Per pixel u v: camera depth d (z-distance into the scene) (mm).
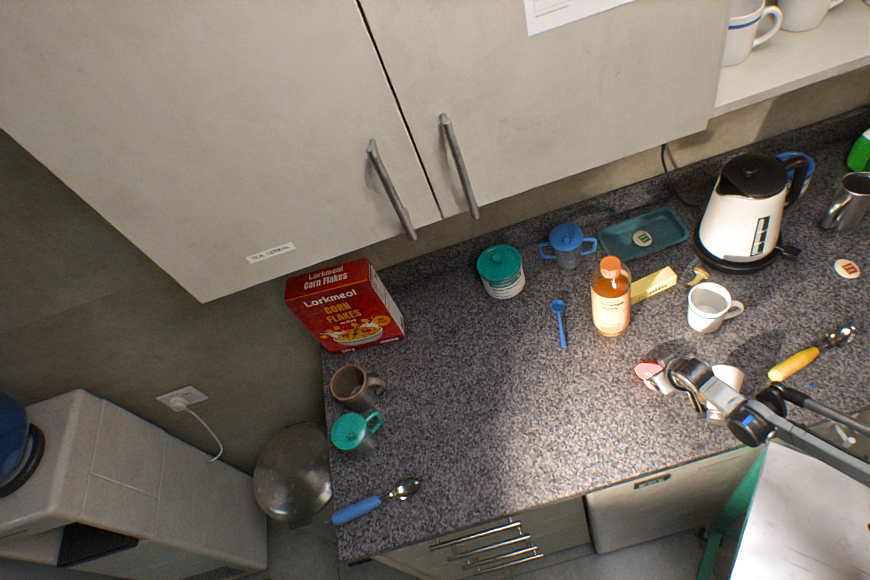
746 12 777
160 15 502
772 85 752
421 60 593
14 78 518
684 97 707
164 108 574
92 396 1422
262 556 1947
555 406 1109
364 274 1116
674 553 1668
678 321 1141
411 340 1293
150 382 1527
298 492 1565
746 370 1046
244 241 749
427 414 1175
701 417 872
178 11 502
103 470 1376
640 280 1182
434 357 1250
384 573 1861
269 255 779
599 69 647
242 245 754
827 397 981
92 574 1806
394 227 788
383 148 675
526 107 670
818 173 1253
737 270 1150
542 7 572
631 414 1059
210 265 771
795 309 1088
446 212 786
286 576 1943
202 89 567
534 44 605
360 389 1146
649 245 1263
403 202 753
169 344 1410
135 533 1416
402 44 574
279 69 567
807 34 791
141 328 1337
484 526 1221
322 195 714
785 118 1221
